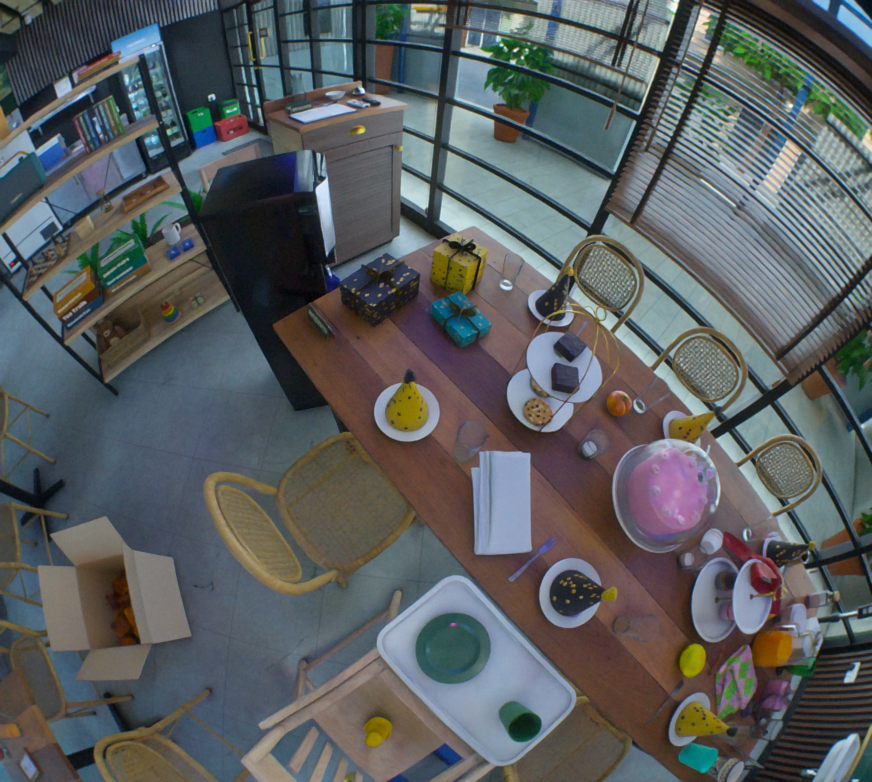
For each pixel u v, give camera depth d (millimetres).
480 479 770
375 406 869
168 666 1036
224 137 3411
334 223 1841
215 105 3326
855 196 326
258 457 1561
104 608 994
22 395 1572
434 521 763
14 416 1485
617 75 2337
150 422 1593
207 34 2311
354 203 1821
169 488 1441
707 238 946
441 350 985
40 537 1169
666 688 556
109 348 1469
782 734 651
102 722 767
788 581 658
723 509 791
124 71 1930
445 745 1003
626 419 918
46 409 1549
